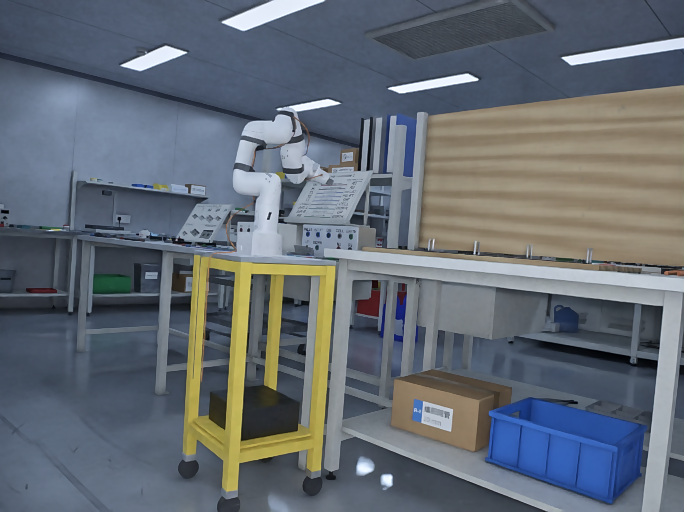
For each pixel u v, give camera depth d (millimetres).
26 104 5209
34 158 5301
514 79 4805
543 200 2275
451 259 1597
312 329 2043
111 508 1645
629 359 4941
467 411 1844
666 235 1942
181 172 6480
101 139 5768
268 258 1676
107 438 2202
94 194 5758
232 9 3748
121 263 6027
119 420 2425
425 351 2407
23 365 3199
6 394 2634
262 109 6679
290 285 3428
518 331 2642
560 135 2232
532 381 3811
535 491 1538
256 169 7267
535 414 1915
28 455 1963
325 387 1844
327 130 7668
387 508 1796
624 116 2056
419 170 2681
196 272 1876
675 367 1221
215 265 1763
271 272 1688
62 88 5440
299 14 3762
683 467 2307
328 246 2484
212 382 3194
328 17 3780
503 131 2414
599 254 2108
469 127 2537
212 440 1742
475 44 3968
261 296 3579
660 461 1233
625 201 2046
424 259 1664
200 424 1847
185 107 6454
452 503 1862
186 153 6509
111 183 5682
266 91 5839
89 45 4669
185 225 3808
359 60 4636
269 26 4015
